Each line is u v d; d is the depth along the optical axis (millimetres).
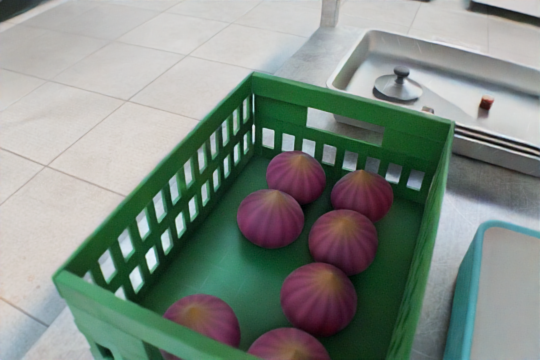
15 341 619
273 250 515
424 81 821
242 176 614
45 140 1012
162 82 1233
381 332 435
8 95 1172
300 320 405
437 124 499
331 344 424
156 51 1388
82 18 1619
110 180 911
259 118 607
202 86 1219
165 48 1406
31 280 708
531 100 791
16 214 824
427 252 348
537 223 569
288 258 507
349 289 424
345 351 419
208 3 1744
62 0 1795
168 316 391
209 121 489
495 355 354
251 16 1639
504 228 457
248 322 441
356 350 420
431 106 751
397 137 539
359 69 838
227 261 501
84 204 854
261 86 566
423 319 456
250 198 508
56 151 981
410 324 299
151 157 974
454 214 580
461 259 520
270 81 556
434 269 508
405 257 512
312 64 899
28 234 786
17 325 640
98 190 887
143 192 403
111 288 393
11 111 1108
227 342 378
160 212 567
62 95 1172
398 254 515
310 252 492
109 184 902
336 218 479
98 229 354
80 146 998
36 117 1087
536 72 796
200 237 527
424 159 541
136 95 1176
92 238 348
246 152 623
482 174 647
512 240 454
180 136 1037
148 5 1724
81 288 309
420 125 509
